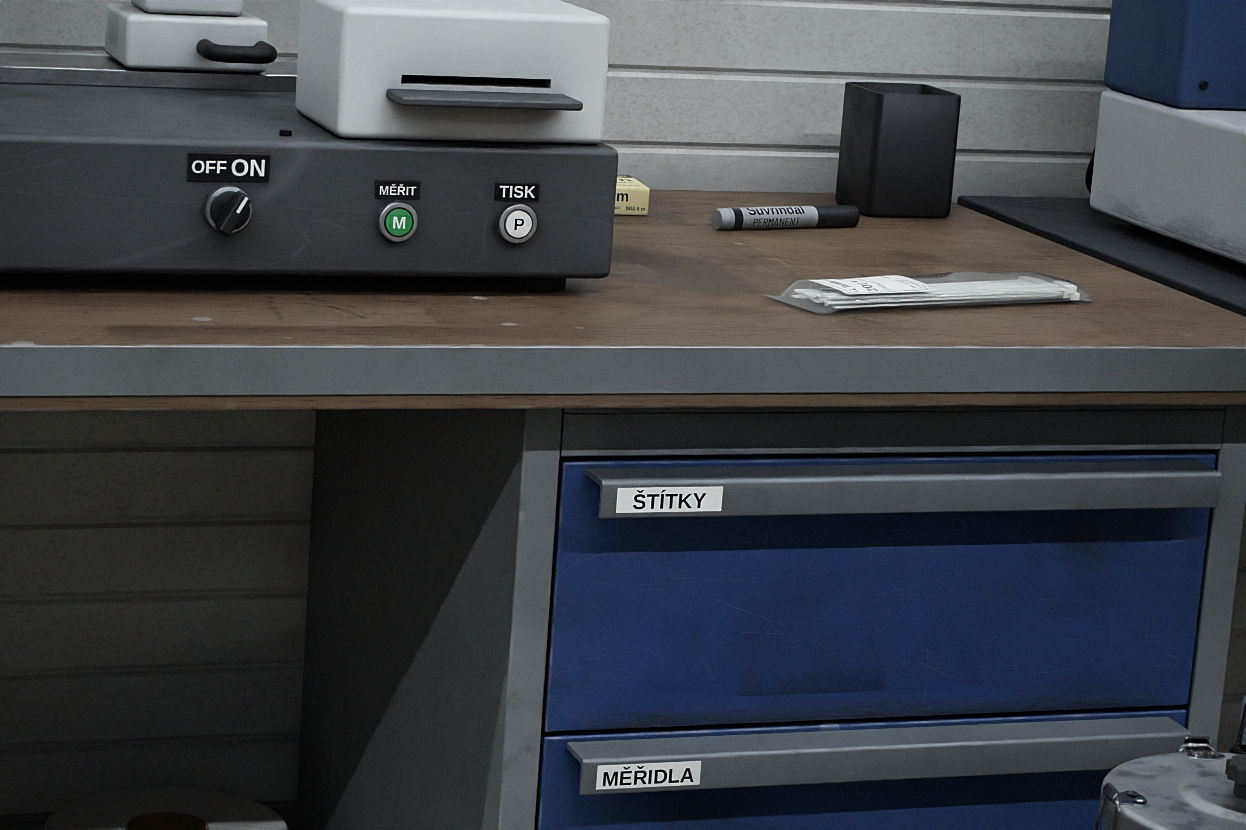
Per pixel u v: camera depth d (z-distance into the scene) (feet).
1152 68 7.886
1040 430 6.650
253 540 8.183
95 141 6.204
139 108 6.646
